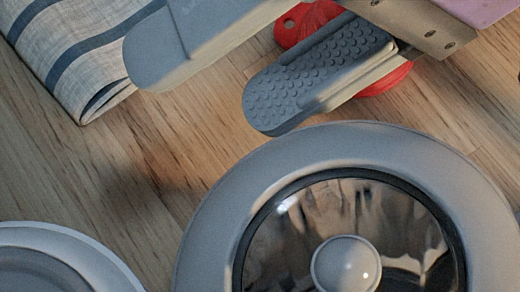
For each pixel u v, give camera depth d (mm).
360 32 513
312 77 521
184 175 733
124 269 478
